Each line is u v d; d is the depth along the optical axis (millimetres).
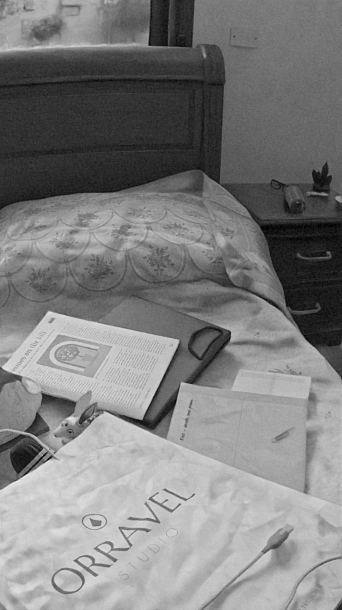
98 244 1145
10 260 1108
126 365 922
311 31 1623
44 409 868
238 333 1087
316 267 1707
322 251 1676
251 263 1125
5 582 451
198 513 515
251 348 1044
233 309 1141
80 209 1256
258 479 550
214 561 448
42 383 875
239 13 1534
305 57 1676
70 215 1233
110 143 1513
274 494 525
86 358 938
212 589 419
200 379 962
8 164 1455
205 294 1158
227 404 842
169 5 1478
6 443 773
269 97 1735
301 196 1601
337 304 1827
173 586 432
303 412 821
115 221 1207
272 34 1602
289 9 1559
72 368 914
